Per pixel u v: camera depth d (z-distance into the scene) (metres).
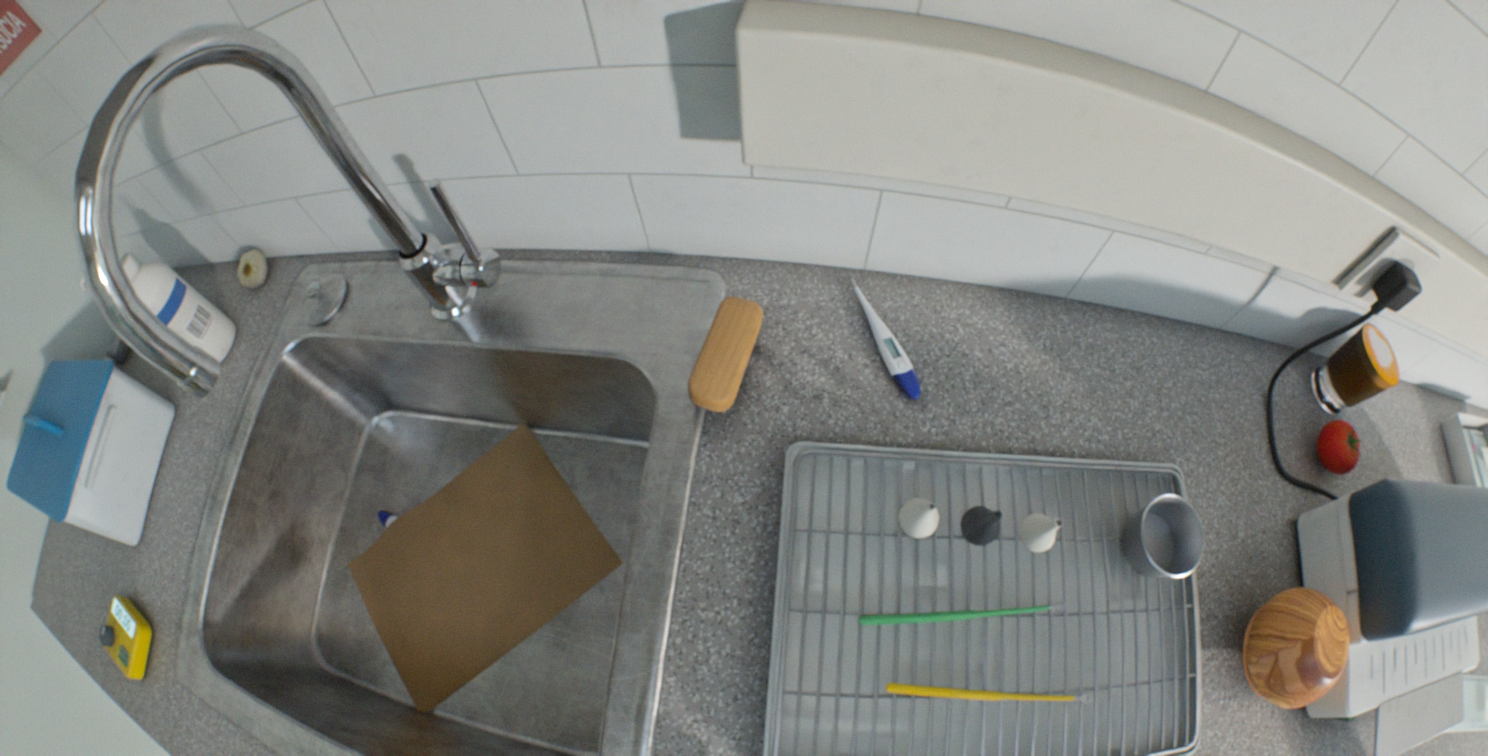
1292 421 0.425
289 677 0.409
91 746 0.362
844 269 0.487
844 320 0.465
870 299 0.474
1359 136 0.218
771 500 0.403
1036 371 0.446
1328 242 0.273
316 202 0.432
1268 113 0.242
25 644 0.289
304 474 0.505
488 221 0.464
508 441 0.602
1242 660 0.337
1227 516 0.389
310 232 0.478
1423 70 0.147
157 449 0.402
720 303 0.430
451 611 0.522
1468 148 0.166
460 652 0.505
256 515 0.431
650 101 0.338
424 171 0.402
